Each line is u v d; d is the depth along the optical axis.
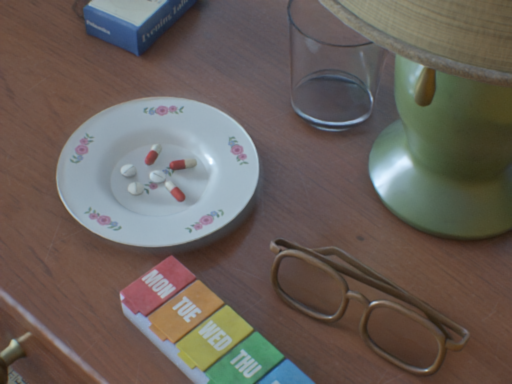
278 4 0.824
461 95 0.576
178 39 0.791
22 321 0.620
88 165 0.674
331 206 0.676
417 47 0.469
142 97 0.745
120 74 0.762
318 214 0.671
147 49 0.782
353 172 0.698
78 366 0.591
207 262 0.641
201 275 0.634
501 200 0.653
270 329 0.608
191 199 0.669
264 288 0.628
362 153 0.710
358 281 0.634
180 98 0.716
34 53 0.776
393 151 0.679
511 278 0.638
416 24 0.464
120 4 0.774
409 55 0.468
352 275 0.606
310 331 0.607
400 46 0.470
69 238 0.652
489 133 0.587
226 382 0.553
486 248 0.654
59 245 0.648
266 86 0.756
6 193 0.678
